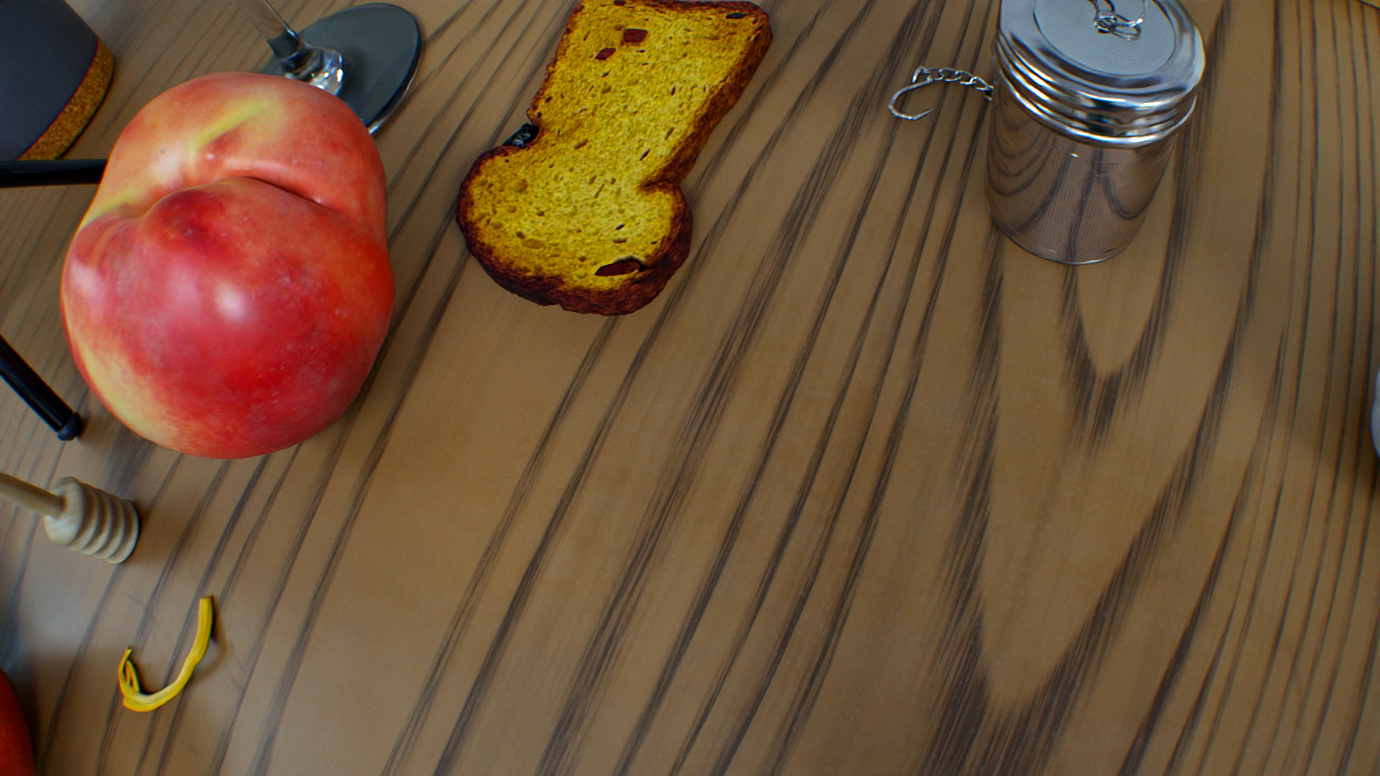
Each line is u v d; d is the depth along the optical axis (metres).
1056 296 0.182
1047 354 0.177
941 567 0.166
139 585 0.204
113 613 0.203
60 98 0.280
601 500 0.186
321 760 0.175
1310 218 0.174
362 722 0.177
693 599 0.174
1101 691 0.149
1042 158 0.155
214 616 0.195
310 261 0.157
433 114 0.243
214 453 0.170
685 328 0.197
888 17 0.222
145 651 0.196
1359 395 0.156
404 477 0.198
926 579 0.165
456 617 0.182
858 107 0.212
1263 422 0.160
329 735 0.177
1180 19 0.134
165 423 0.154
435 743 0.172
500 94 0.240
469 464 0.196
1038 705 0.151
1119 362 0.173
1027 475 0.169
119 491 0.218
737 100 0.219
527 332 0.206
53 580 0.212
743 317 0.195
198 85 0.163
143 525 0.211
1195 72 0.129
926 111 0.204
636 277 0.194
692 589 0.175
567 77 0.224
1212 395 0.165
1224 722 0.140
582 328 0.203
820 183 0.205
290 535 0.199
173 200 0.142
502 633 0.179
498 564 0.185
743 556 0.175
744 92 0.221
